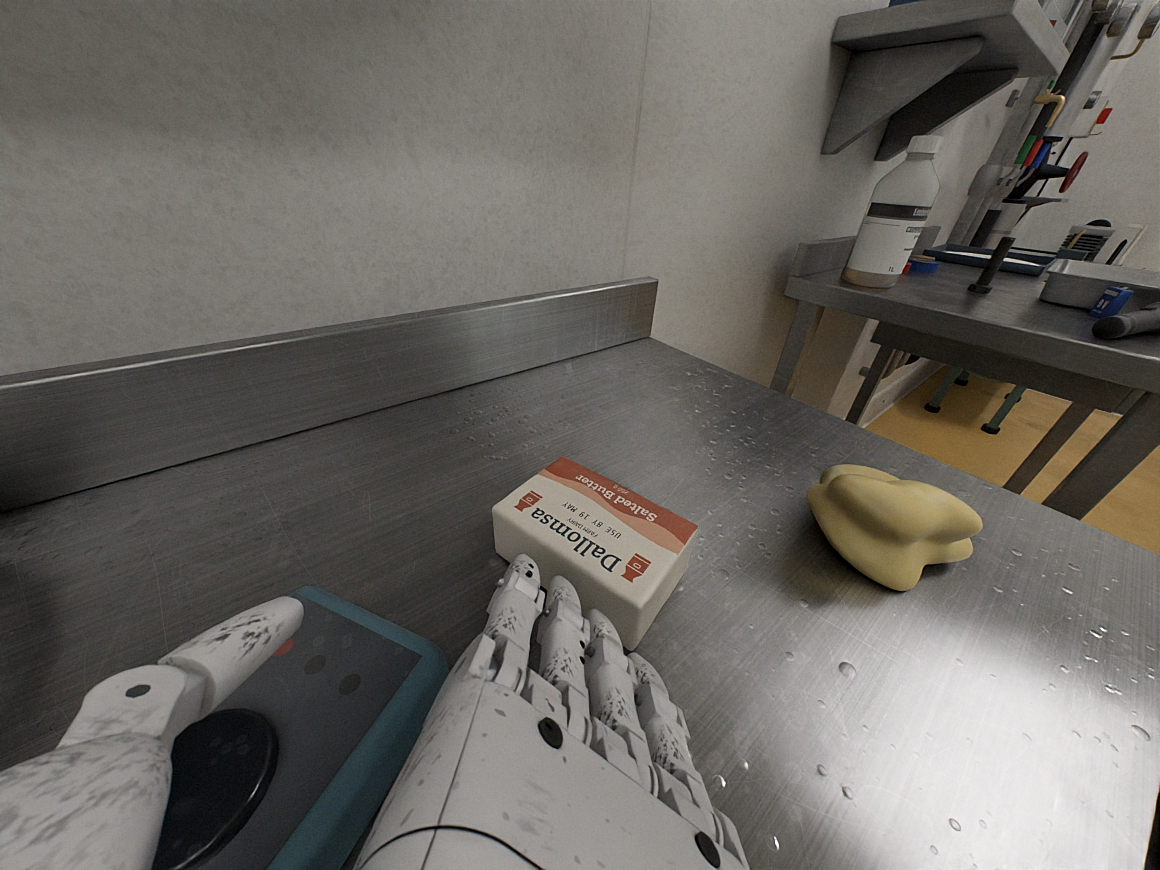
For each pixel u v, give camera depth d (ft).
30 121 0.771
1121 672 0.671
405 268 1.302
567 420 1.239
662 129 1.673
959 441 6.578
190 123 0.893
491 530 0.858
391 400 1.239
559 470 0.831
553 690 0.310
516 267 1.545
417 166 1.195
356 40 0.996
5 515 0.826
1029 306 2.213
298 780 0.412
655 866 0.218
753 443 1.185
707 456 1.120
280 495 0.912
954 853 0.479
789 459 1.127
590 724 0.311
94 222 0.873
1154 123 6.469
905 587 0.767
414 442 1.105
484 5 1.121
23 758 0.508
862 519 0.752
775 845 0.477
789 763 0.544
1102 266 2.562
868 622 0.723
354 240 1.181
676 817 0.270
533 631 0.678
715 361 2.826
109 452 0.888
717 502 0.966
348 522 0.856
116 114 0.828
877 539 0.762
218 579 0.729
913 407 7.496
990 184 3.901
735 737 0.566
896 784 0.531
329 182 1.087
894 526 0.711
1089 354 1.730
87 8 0.755
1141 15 6.098
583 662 0.391
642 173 1.711
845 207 2.988
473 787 0.190
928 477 1.090
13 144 0.771
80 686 0.577
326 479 0.964
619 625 0.638
